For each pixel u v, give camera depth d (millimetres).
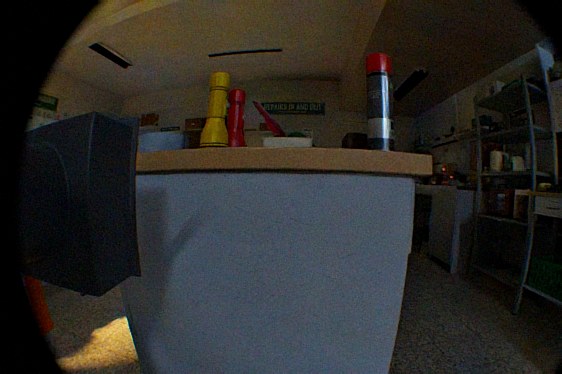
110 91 4073
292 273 452
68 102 2926
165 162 413
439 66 2462
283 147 414
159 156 412
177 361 470
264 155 414
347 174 438
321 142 4902
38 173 113
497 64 2011
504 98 1764
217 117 479
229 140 580
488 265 2135
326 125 4873
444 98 3482
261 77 4615
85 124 150
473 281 2096
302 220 444
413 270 2552
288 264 450
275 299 456
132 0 1643
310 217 443
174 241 445
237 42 3174
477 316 1431
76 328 956
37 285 189
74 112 3166
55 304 1092
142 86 4260
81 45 1838
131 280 452
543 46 1166
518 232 2047
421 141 4171
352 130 4884
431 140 3828
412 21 1696
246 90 4793
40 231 117
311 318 460
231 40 3094
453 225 2360
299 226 444
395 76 2977
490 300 1640
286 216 443
